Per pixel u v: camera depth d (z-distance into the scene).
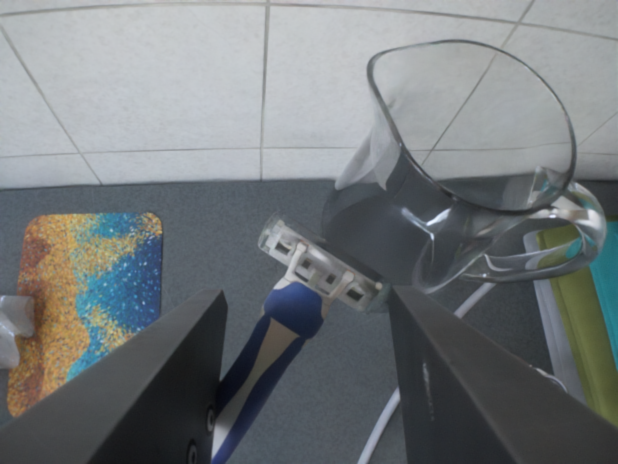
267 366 0.117
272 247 0.134
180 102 0.297
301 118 0.328
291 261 0.128
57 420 0.057
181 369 0.087
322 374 0.355
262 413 0.339
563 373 0.367
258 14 0.230
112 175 0.384
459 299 0.391
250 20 0.234
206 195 0.397
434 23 0.244
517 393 0.063
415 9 0.233
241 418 0.115
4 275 0.350
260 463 0.325
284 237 0.128
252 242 0.387
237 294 0.370
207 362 0.109
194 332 0.098
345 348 0.364
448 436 0.073
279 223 0.130
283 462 0.327
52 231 0.367
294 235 0.129
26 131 0.306
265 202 0.402
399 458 0.338
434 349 0.083
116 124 0.313
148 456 0.067
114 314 0.350
